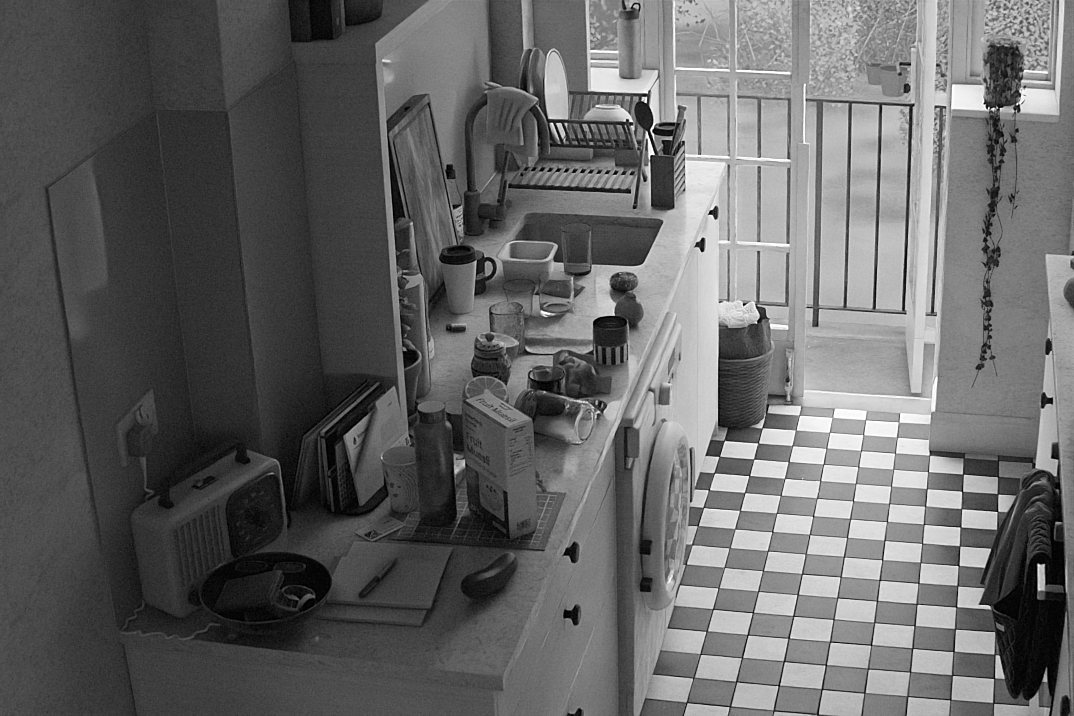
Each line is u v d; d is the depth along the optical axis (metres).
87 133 2.882
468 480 3.405
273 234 3.338
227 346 3.287
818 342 6.263
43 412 2.804
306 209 3.499
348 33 3.410
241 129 3.149
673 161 4.877
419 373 3.746
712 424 5.520
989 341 5.286
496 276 4.529
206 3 3.014
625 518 3.990
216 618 3.023
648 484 4.106
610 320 4.055
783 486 5.332
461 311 4.316
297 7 3.341
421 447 3.314
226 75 3.077
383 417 3.537
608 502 3.877
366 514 3.447
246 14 3.141
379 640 3.044
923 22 5.513
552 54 4.970
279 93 3.313
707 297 5.219
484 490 3.359
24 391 2.738
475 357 3.861
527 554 3.285
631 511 3.978
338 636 3.060
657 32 5.433
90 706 3.019
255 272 3.264
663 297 4.358
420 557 3.276
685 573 4.909
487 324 4.255
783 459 5.484
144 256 3.119
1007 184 5.085
